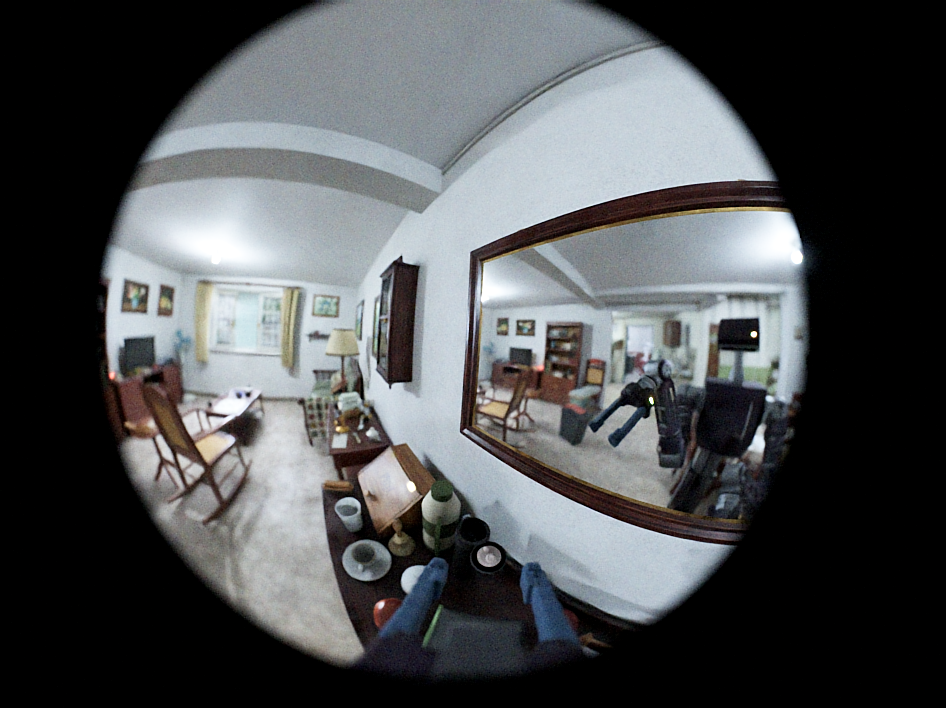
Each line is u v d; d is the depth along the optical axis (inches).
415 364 29.69
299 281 101.75
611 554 3.76
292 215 33.04
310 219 37.01
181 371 39.40
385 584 6.36
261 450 43.88
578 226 8.96
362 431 43.38
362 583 5.76
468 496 16.76
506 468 13.28
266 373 88.67
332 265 76.39
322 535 22.95
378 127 15.71
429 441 24.89
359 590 4.83
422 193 26.25
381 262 60.21
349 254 64.91
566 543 6.79
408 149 20.84
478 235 18.24
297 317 103.61
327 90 7.32
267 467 37.40
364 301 90.10
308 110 9.11
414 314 30.65
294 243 48.72
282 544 13.97
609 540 4.55
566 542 6.84
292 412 84.01
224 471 22.43
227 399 45.82
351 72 5.98
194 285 47.81
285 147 10.98
